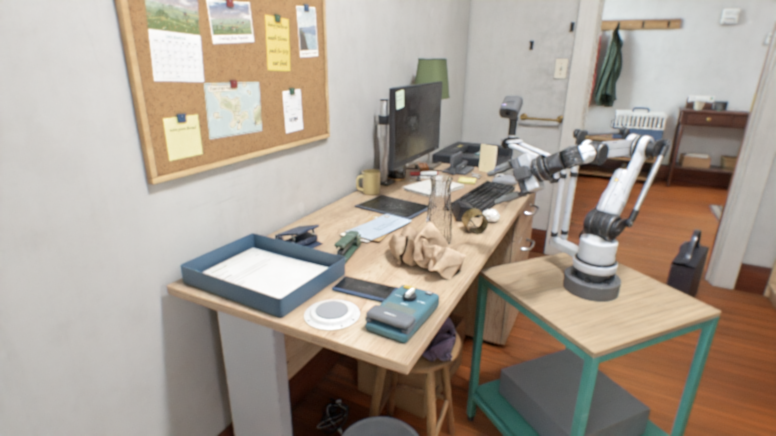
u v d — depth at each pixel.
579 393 1.144
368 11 1.794
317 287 1.078
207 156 1.177
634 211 1.279
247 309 1.017
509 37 2.820
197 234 1.208
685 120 4.502
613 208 1.276
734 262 2.622
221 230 1.283
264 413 1.163
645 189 1.280
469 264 1.245
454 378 1.916
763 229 2.527
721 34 4.445
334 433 1.633
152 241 1.088
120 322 1.048
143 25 0.966
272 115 1.374
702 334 1.295
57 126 0.862
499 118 2.999
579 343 1.121
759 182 2.455
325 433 1.633
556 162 1.107
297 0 1.390
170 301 1.165
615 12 4.782
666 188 4.704
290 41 1.392
